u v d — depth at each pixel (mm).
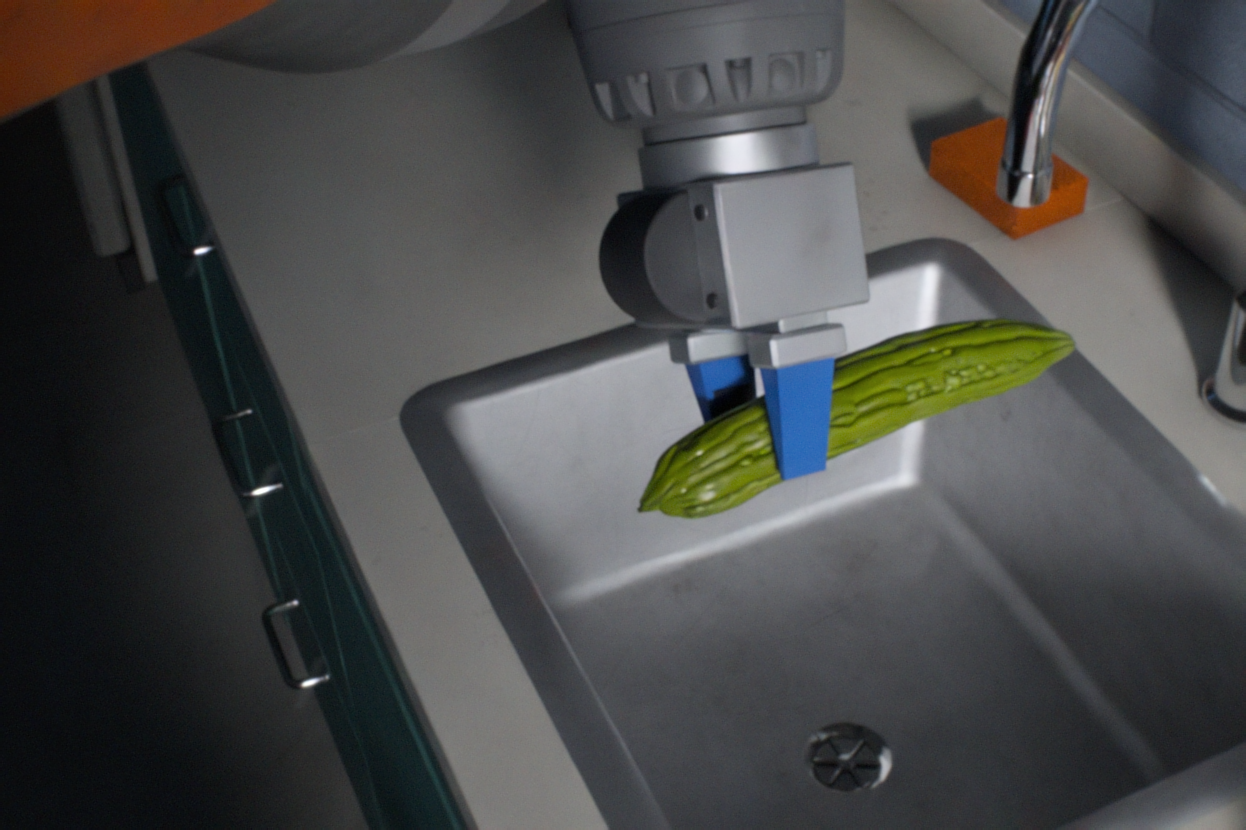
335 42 419
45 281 2702
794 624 1124
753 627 1124
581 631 1127
